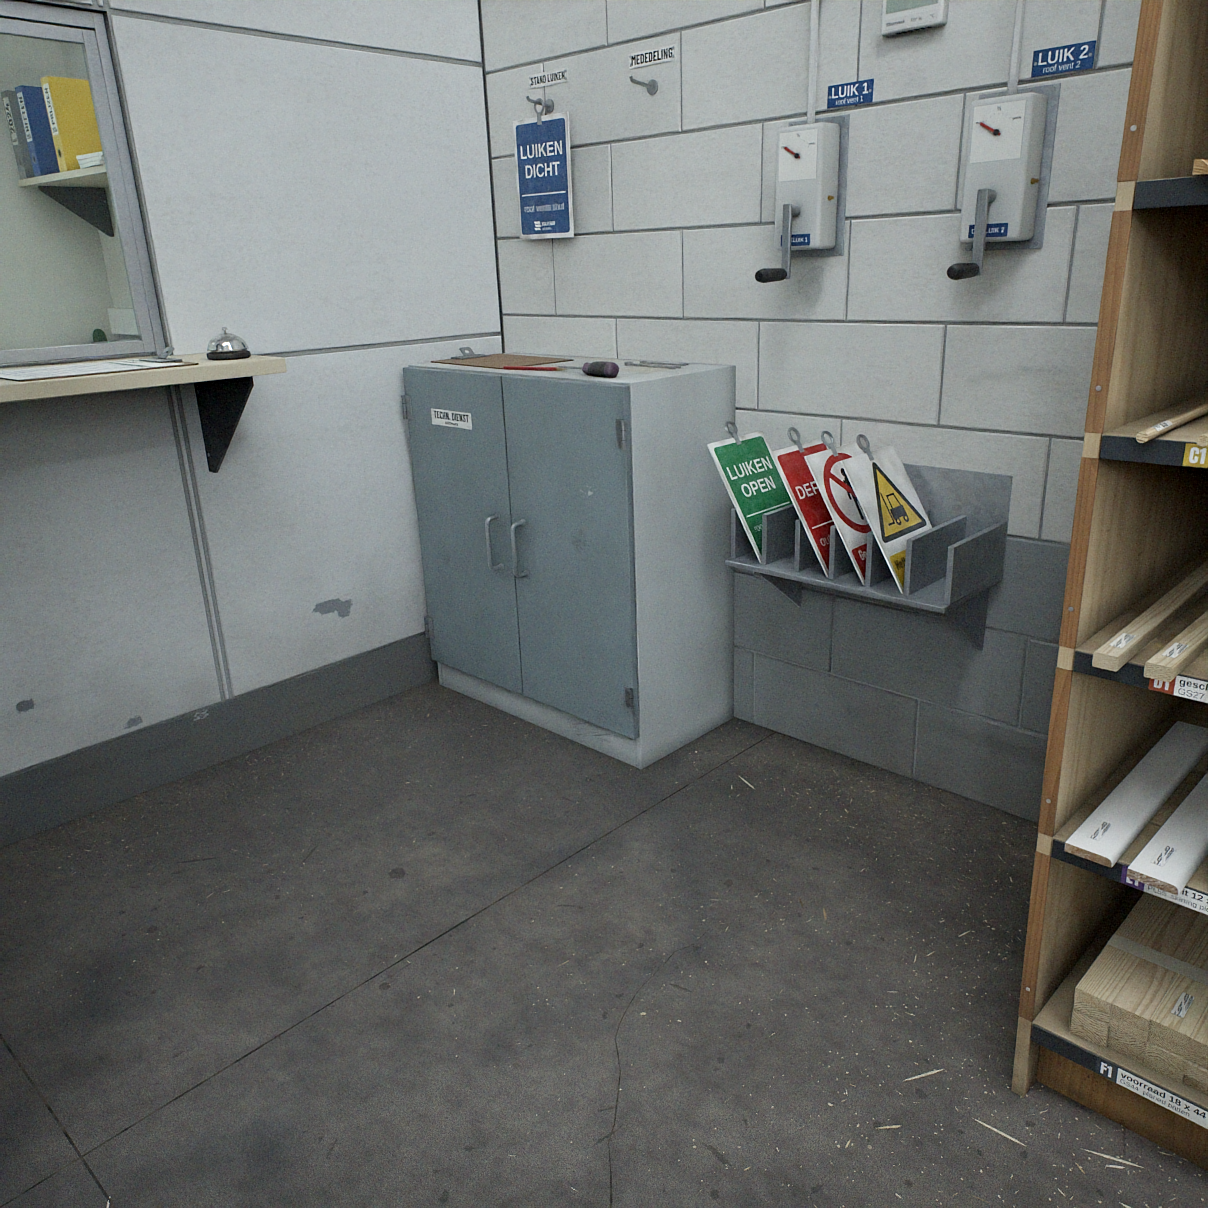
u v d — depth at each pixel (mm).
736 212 2211
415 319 2622
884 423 2096
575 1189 1316
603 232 2495
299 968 1742
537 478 2318
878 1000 1620
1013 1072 1433
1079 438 1840
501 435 2368
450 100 2573
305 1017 1629
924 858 1985
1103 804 1347
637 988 1662
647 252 2409
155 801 2305
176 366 1935
